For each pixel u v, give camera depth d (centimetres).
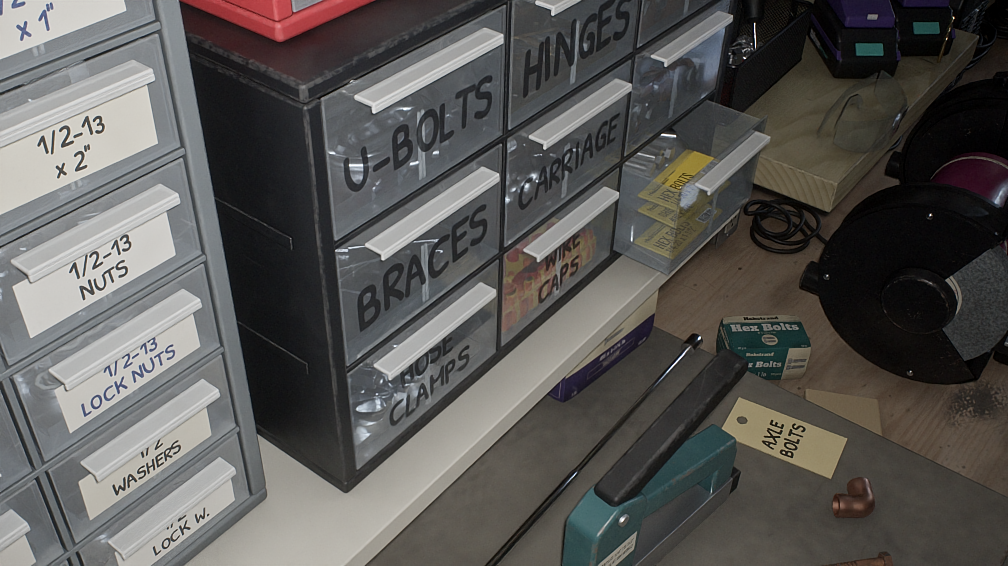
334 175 55.0
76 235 46.6
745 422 86.9
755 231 155.8
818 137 114.7
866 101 121.7
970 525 79.1
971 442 124.2
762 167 112.0
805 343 128.9
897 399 129.6
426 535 76.8
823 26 128.6
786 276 148.7
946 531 78.6
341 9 51.1
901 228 119.1
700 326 139.5
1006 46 211.6
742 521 78.7
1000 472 120.5
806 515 79.3
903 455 84.5
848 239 123.9
